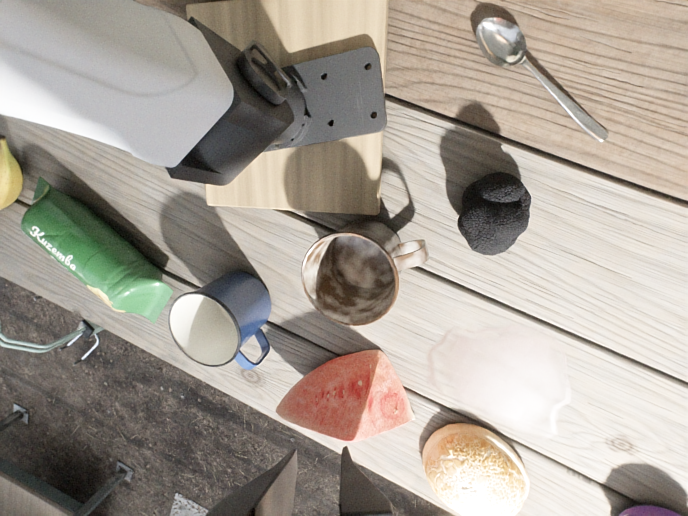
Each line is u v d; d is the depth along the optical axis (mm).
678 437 335
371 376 371
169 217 422
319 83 306
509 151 304
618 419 345
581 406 351
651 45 260
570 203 303
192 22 190
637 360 336
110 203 440
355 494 149
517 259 328
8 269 527
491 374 367
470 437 373
